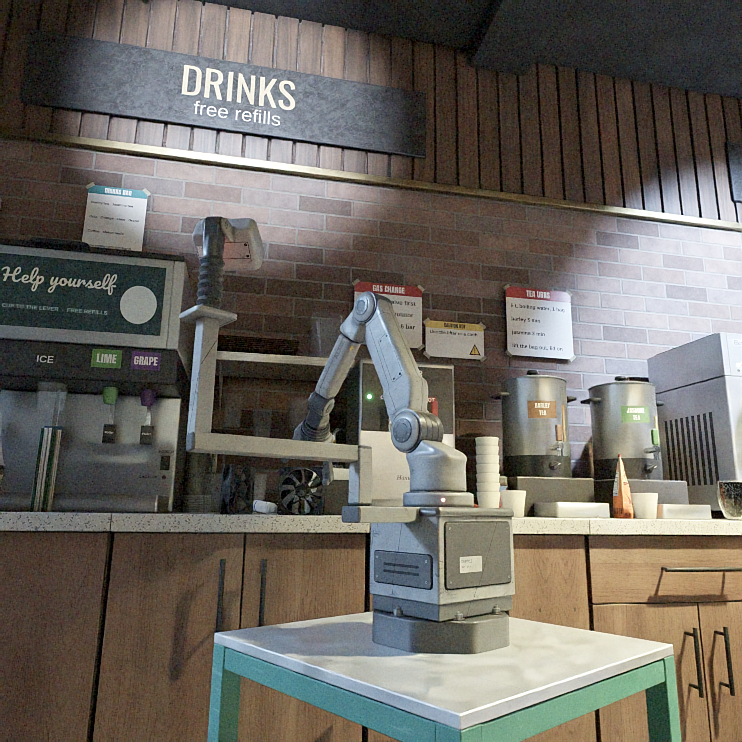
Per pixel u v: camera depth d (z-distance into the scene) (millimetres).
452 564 927
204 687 1347
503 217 2653
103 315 1636
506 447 2109
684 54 2794
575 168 2767
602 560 1613
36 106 2291
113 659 1321
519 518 1569
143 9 2473
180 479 1947
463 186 2620
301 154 2486
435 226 2571
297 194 2466
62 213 2247
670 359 2416
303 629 1069
